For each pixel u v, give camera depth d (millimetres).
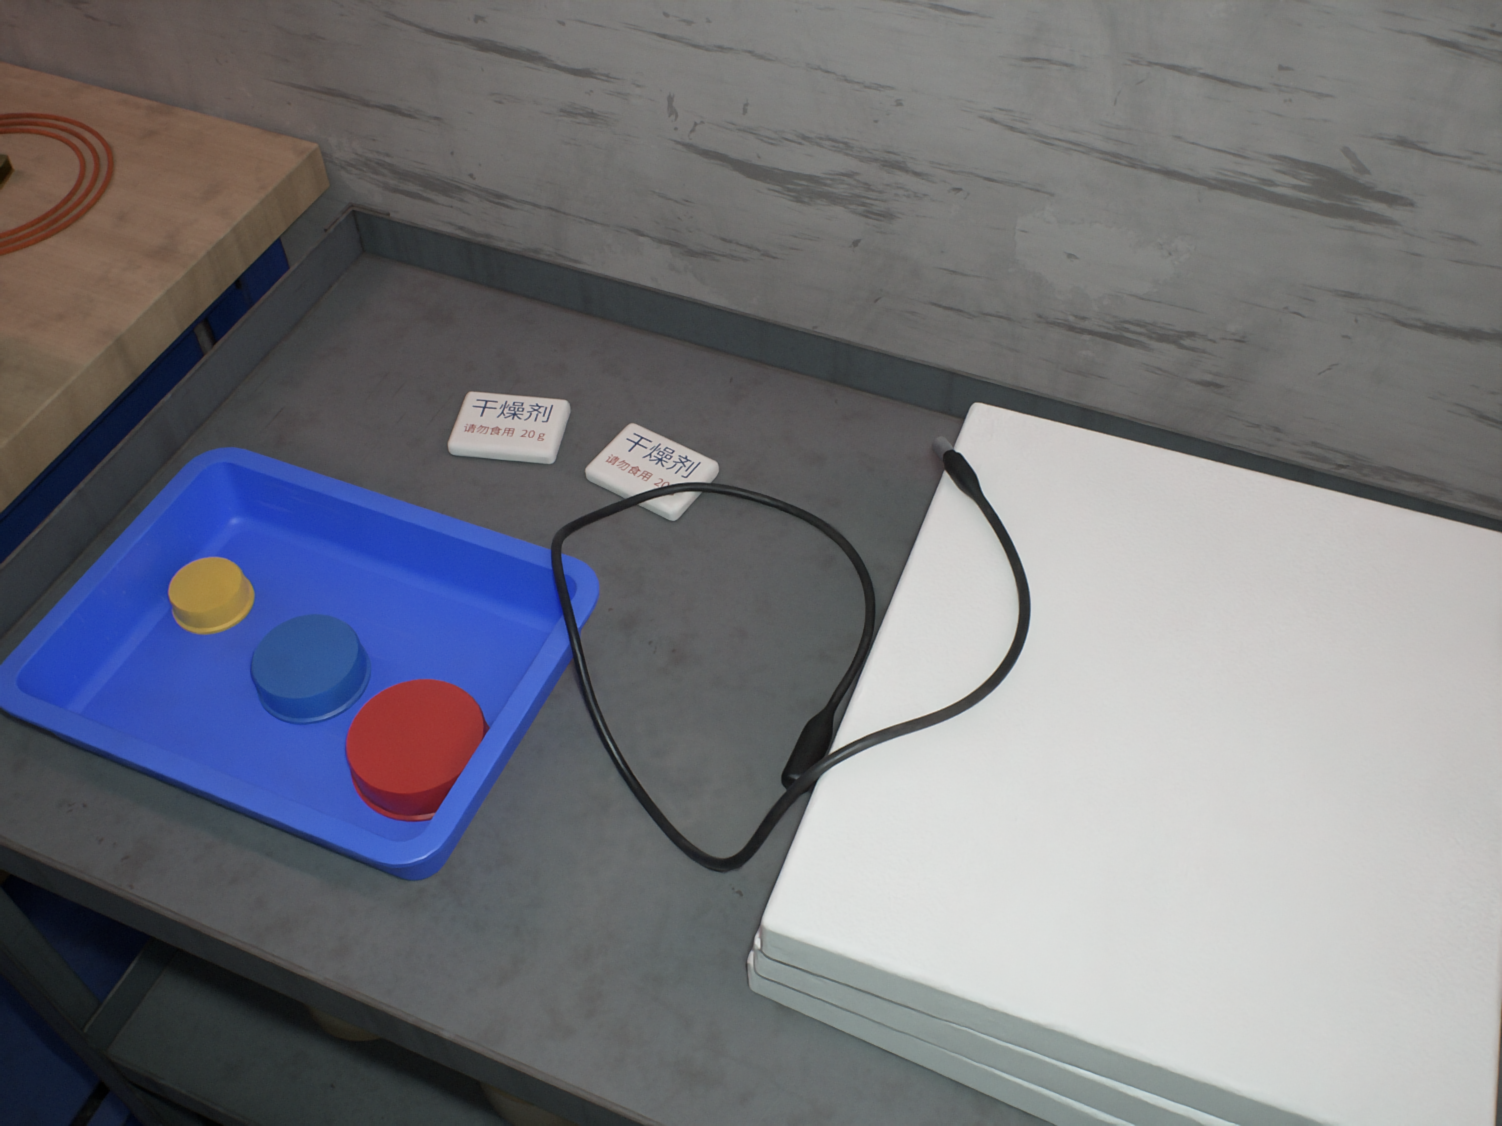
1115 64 732
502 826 671
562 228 971
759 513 794
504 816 674
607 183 926
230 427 841
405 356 879
